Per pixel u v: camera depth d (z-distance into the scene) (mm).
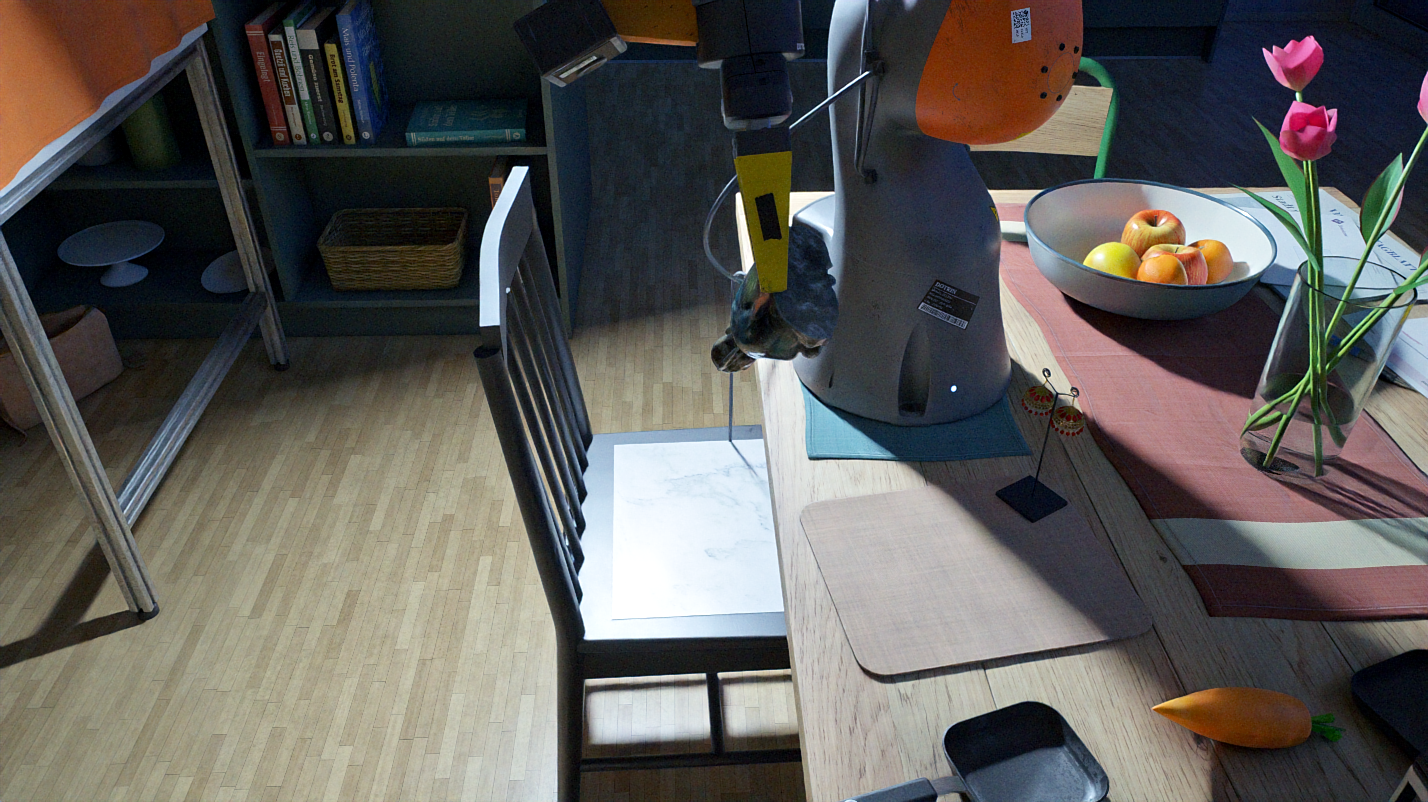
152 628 1826
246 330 2258
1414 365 1170
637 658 1244
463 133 2306
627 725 1663
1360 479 1009
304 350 2553
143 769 1596
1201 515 966
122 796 1558
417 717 1674
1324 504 979
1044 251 1228
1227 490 995
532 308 1325
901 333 1043
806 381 1127
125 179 2332
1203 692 756
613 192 3302
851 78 967
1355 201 3257
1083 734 772
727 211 3191
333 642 1801
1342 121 3813
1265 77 4208
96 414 2337
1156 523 957
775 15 547
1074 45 877
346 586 1909
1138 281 1154
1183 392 1127
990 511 967
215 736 1644
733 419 2326
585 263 2918
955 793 731
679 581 1291
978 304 1047
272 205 2396
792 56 575
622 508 1400
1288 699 751
